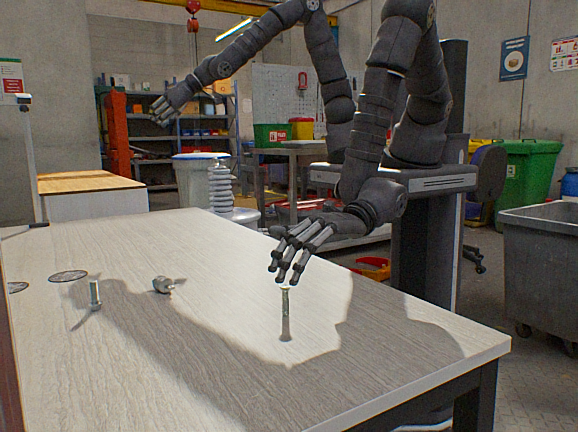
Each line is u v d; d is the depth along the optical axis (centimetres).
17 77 386.1
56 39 397.5
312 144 306.4
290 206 304.3
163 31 782.7
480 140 407.8
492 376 58.7
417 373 49.7
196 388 47.6
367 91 77.0
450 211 131.4
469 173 118.1
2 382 29.6
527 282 187.8
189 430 40.8
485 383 58.0
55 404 45.3
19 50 384.2
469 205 299.1
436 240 134.7
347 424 43.5
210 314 67.6
